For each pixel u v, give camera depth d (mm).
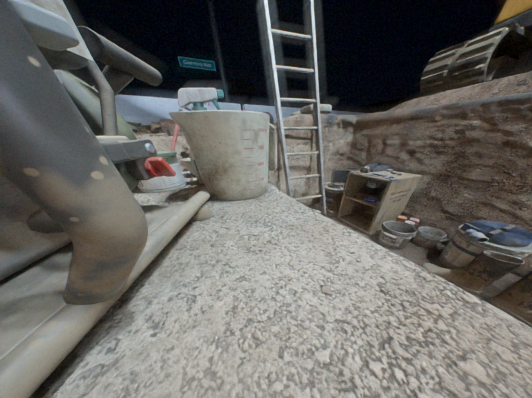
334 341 104
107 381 89
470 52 1218
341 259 171
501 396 81
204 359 97
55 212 54
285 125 1590
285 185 1905
